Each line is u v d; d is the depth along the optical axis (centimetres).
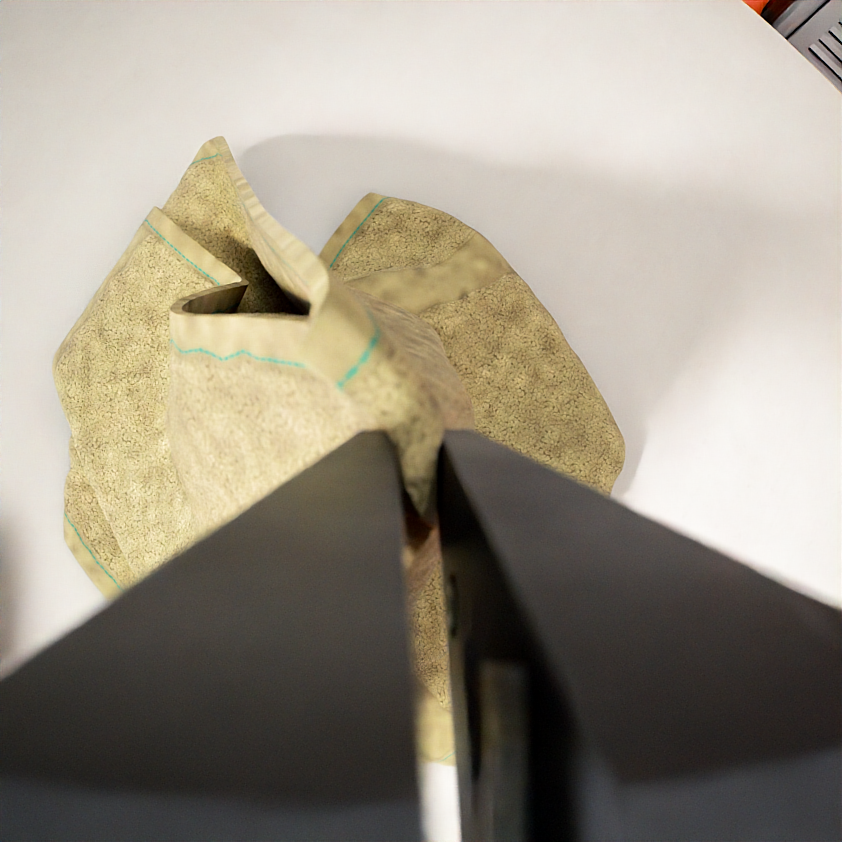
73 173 33.0
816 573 37.9
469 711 6.8
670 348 37.6
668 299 37.9
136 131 33.9
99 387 29.8
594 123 38.4
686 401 37.4
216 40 35.1
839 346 39.9
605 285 37.3
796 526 37.9
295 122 35.4
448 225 34.3
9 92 32.8
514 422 34.3
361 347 9.9
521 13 38.6
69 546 30.8
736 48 41.3
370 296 29.3
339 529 6.0
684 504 36.8
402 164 36.1
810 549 38.0
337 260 34.4
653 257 38.0
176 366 17.7
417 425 10.2
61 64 33.5
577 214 37.5
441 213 34.5
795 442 38.5
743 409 38.0
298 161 35.2
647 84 39.5
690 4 41.1
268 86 35.3
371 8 36.9
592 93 38.7
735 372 38.2
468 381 34.1
